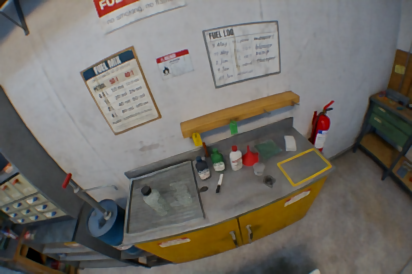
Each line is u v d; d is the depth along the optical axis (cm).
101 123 78.5
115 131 83.2
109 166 97.3
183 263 127.1
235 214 72.3
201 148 103.4
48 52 46.2
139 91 74.4
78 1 39.1
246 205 74.7
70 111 67.9
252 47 74.5
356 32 77.5
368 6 63.4
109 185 63.2
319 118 108.4
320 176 75.3
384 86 124.3
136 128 87.0
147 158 101.9
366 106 134.8
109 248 102.3
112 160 95.2
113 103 73.6
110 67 62.6
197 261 127.1
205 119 89.0
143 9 51.8
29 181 55.0
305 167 82.7
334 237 110.0
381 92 117.2
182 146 103.5
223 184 87.8
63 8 37.8
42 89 54.5
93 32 50.7
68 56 52.0
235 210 73.9
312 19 69.3
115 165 98.2
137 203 86.7
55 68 52.2
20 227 77.5
